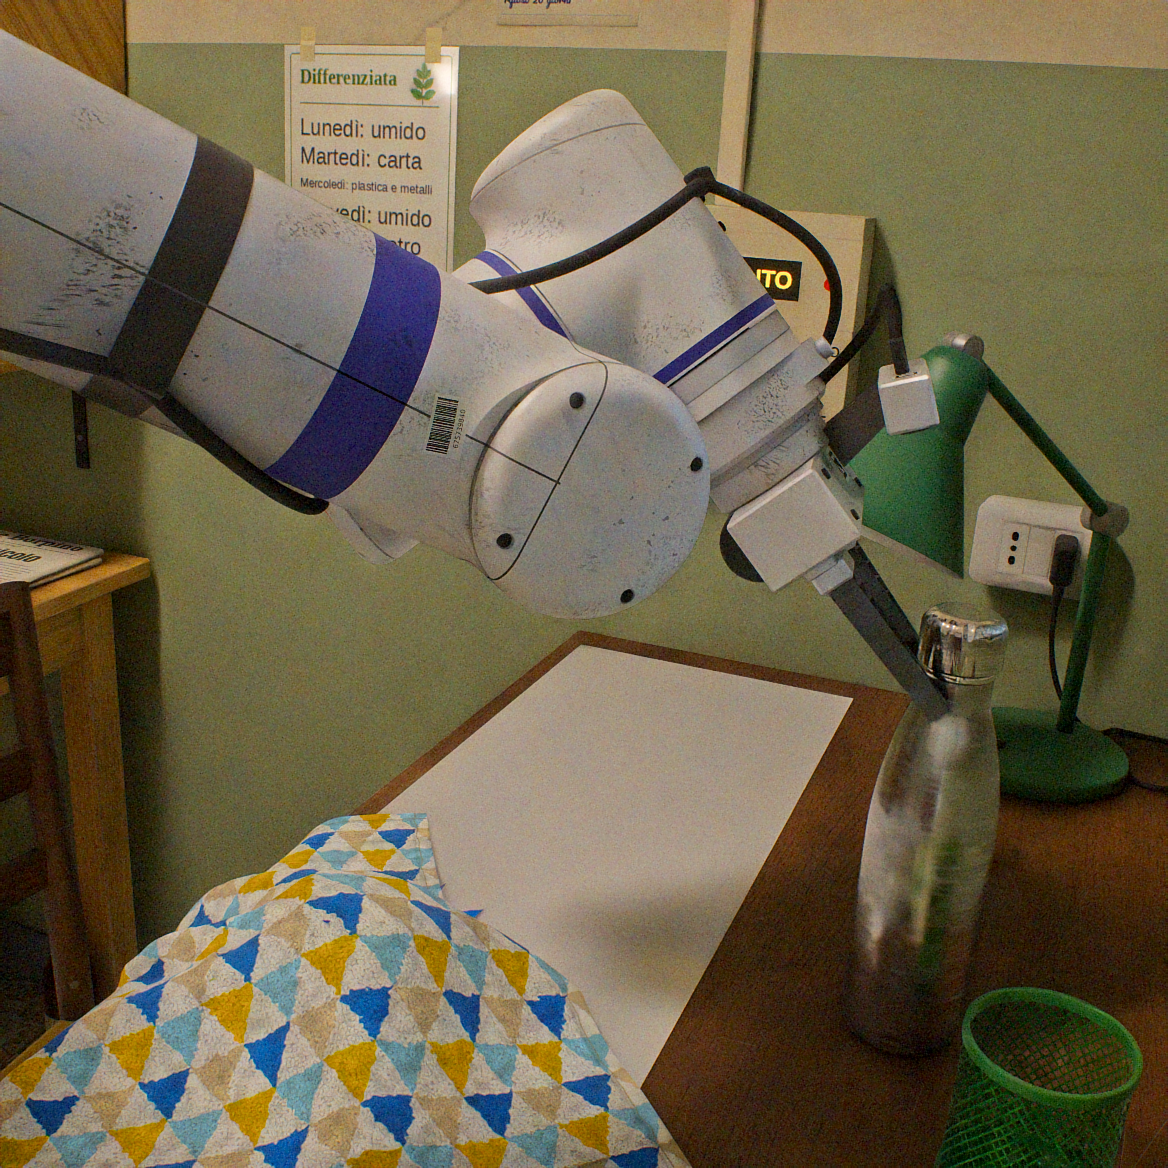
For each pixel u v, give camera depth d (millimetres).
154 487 1580
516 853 911
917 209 1148
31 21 1287
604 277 611
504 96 1267
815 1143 651
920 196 1144
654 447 473
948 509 875
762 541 622
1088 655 1199
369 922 682
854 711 1187
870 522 854
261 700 1608
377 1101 625
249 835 1681
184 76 1402
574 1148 633
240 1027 661
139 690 1686
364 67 1314
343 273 428
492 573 473
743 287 630
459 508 463
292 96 1355
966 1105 683
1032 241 1118
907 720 685
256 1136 623
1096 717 1212
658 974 783
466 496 460
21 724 1088
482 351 455
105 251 388
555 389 456
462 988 692
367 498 465
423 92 1297
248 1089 643
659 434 473
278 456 446
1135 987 793
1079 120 1076
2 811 1864
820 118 1158
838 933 837
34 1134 618
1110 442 1139
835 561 618
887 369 668
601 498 472
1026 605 1208
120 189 388
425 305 446
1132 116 1059
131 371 402
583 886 874
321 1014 655
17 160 373
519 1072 677
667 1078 694
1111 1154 600
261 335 415
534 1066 685
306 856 880
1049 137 1089
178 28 1388
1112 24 1045
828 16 1130
